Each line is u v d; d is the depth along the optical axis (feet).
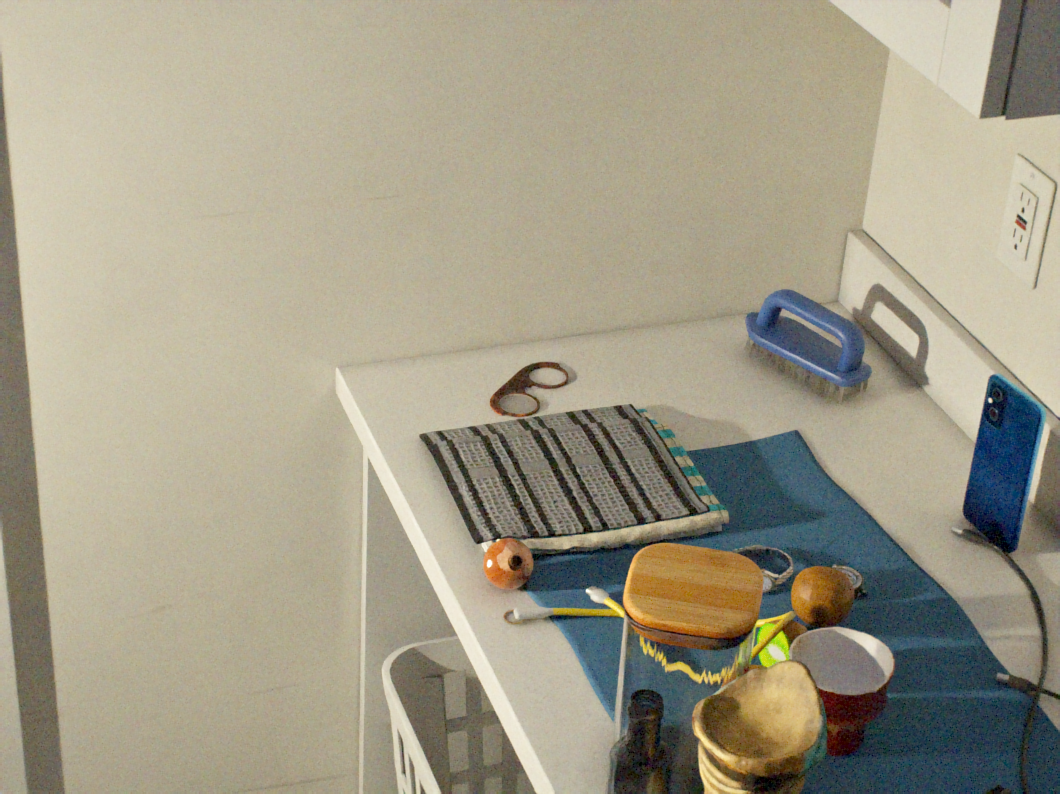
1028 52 4.623
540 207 6.993
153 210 6.509
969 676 5.756
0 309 6.507
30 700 7.340
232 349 6.871
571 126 6.869
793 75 7.063
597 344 7.255
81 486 6.948
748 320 7.220
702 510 6.253
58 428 6.802
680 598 4.991
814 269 7.532
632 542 6.206
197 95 6.357
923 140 7.006
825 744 4.668
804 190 7.332
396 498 6.441
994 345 6.741
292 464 7.195
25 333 6.580
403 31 6.481
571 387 6.994
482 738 7.868
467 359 7.118
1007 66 4.633
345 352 7.029
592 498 6.297
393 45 6.495
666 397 6.970
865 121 7.266
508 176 6.886
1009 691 5.707
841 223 7.465
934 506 6.488
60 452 6.852
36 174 6.312
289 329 6.906
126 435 6.905
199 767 7.770
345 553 7.478
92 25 6.128
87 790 7.643
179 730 7.643
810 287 7.570
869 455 6.724
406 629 7.672
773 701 4.786
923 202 7.060
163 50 6.244
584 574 6.074
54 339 6.626
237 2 6.245
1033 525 6.426
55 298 6.552
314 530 7.376
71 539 7.045
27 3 6.027
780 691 4.784
